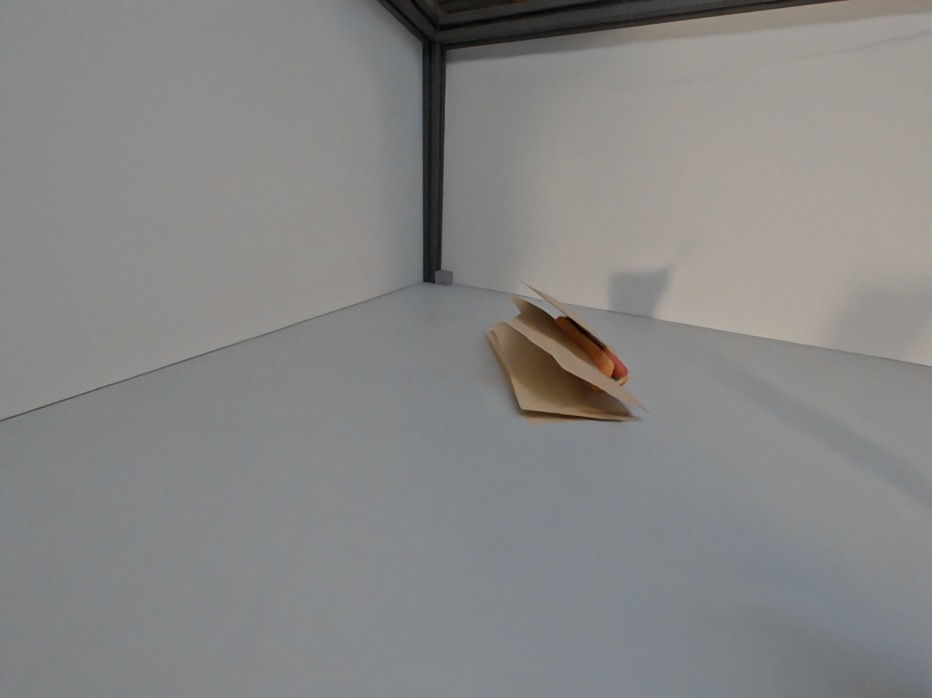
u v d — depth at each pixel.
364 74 0.531
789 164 0.522
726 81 0.516
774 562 0.201
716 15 0.491
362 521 0.207
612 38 0.553
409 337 0.499
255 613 0.158
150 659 0.140
